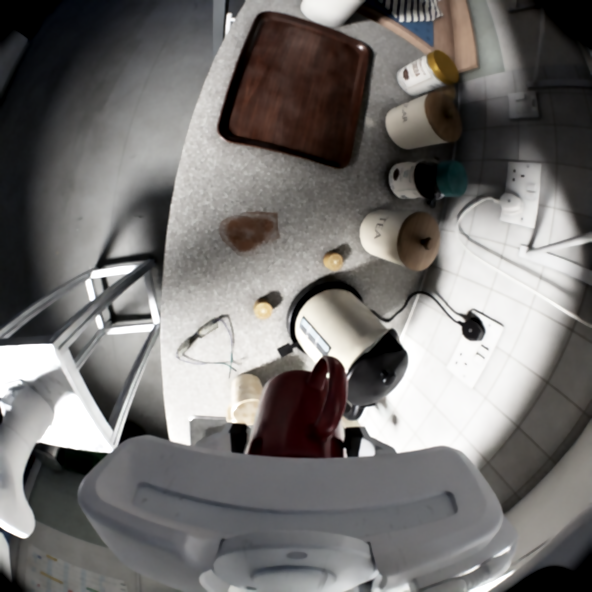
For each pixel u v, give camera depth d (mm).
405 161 422
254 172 367
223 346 479
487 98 287
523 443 226
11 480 134
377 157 406
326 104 337
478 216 393
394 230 354
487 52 211
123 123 815
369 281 513
